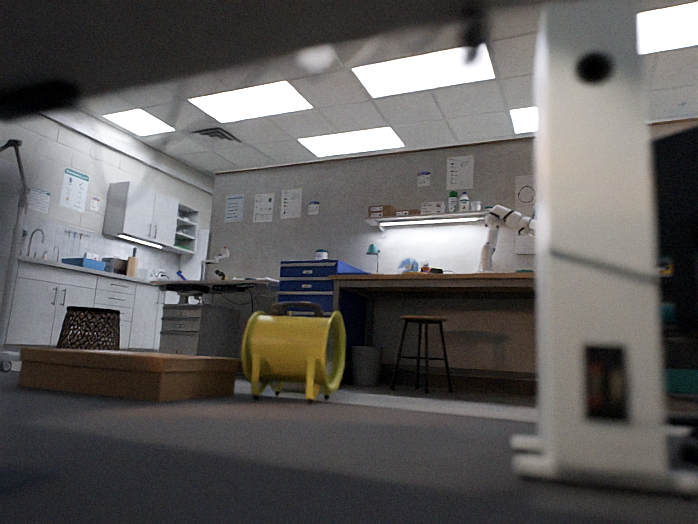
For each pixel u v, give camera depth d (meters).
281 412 1.902
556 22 1.160
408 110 5.184
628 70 1.095
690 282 1.387
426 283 3.313
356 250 4.350
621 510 0.851
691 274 1.387
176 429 1.410
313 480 0.939
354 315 3.994
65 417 1.516
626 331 1.004
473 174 4.057
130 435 1.285
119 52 0.872
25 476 0.844
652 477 0.956
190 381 2.196
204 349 4.086
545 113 1.139
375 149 6.245
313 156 6.553
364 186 4.432
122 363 2.131
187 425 1.488
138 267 6.269
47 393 2.116
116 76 0.952
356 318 4.030
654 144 1.520
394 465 1.102
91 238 5.663
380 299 4.181
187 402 2.062
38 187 0.224
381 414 2.006
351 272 3.959
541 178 1.249
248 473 0.966
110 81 0.972
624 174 1.058
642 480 0.959
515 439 1.318
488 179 4.001
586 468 0.989
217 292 4.328
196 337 4.033
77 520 0.670
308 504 0.793
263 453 1.154
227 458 1.084
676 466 1.260
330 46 0.822
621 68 1.100
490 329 3.787
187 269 6.823
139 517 0.694
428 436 1.522
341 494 0.858
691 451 1.299
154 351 5.803
